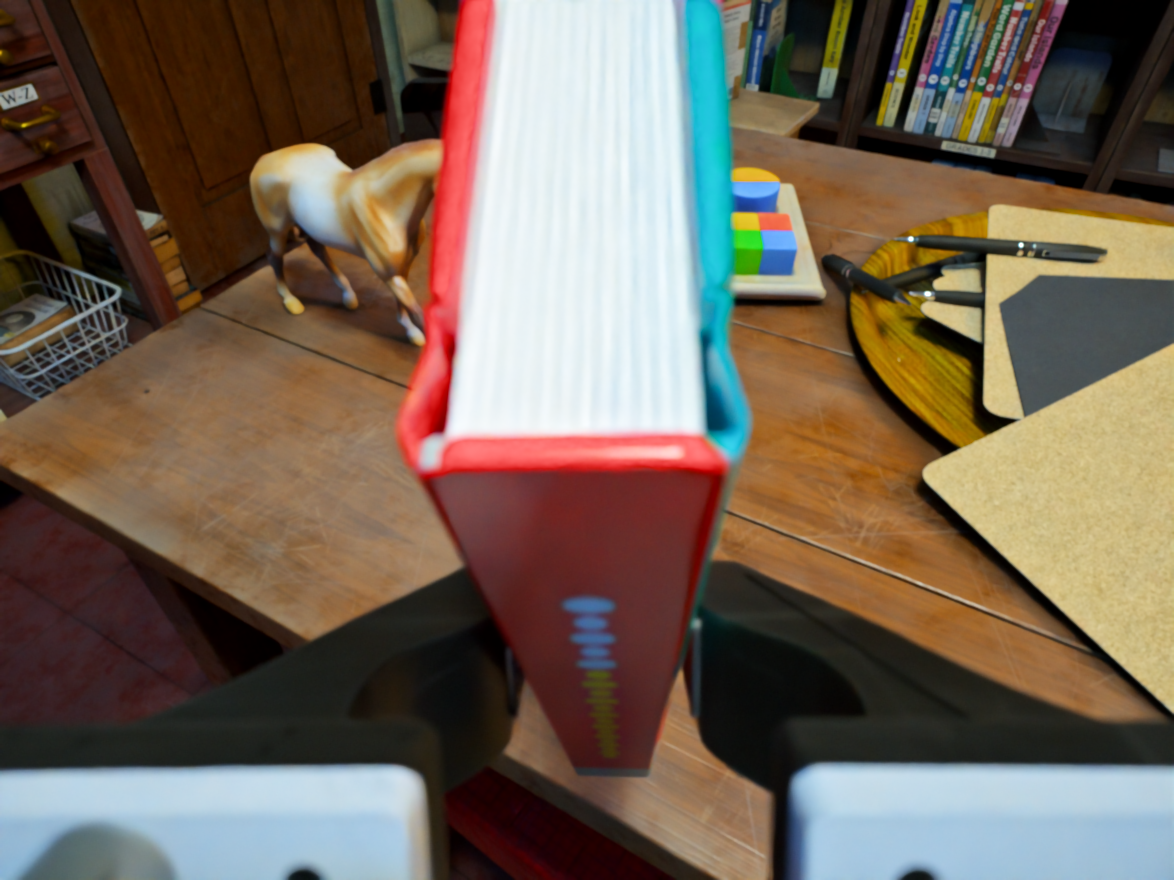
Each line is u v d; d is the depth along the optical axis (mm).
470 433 56
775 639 95
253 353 536
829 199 699
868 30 1513
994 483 412
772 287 555
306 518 422
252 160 1972
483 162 71
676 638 87
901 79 1558
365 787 51
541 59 77
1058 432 431
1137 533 386
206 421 483
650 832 300
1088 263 528
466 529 60
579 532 60
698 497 53
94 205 1313
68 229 1641
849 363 518
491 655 103
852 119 1625
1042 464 417
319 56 2049
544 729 331
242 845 50
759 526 414
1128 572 372
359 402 495
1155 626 353
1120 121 1403
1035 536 389
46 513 1422
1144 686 336
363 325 560
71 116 1190
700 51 71
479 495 54
